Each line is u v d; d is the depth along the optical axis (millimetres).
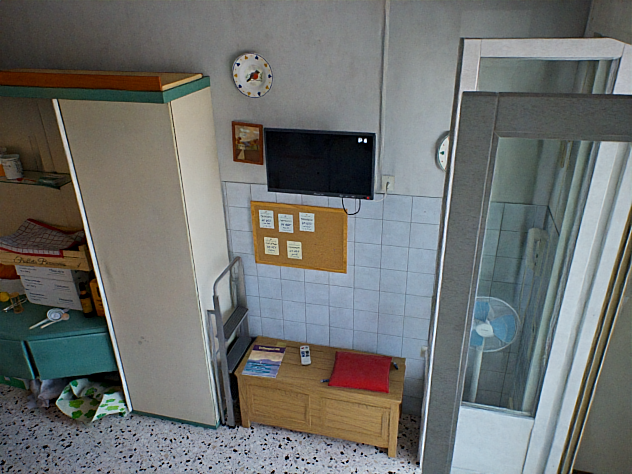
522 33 2171
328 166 2446
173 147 2356
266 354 3111
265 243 2947
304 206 2772
